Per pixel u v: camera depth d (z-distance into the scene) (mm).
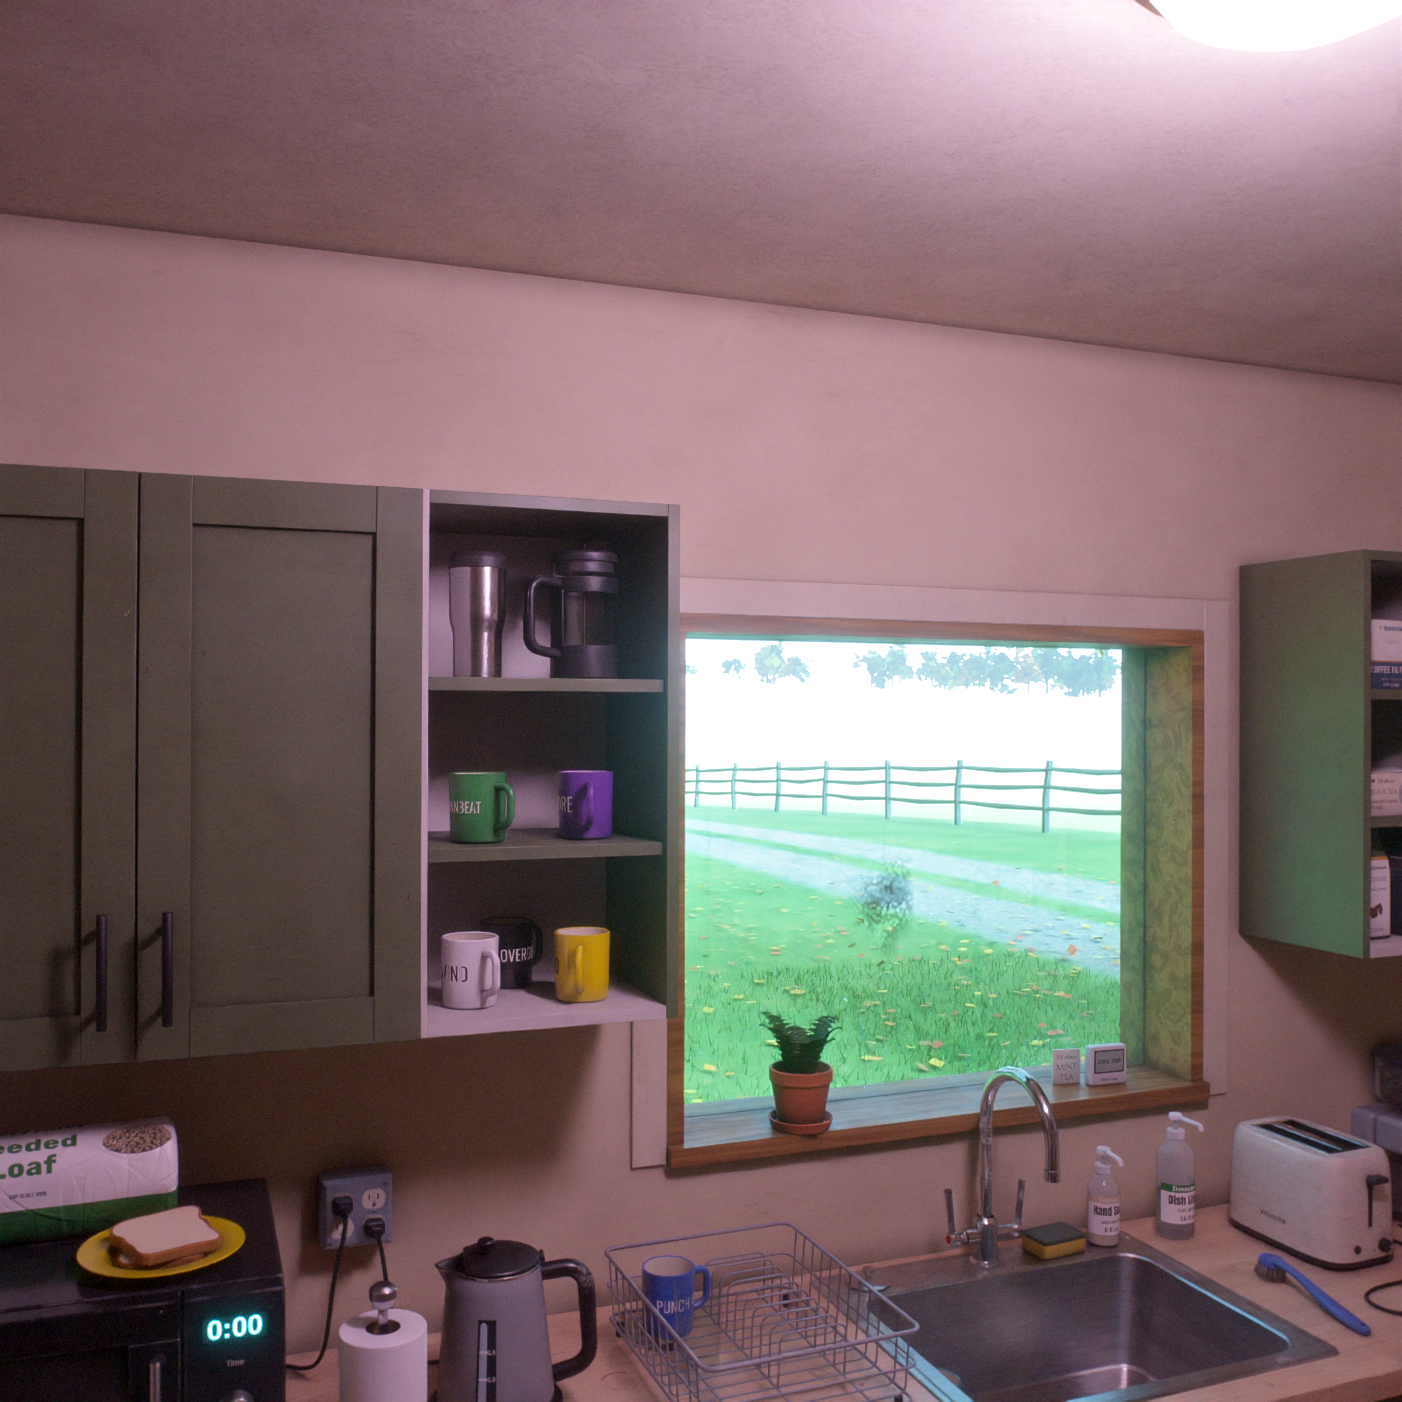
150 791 1618
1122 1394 1845
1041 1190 2453
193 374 1941
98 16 1321
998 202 1809
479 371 2091
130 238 1911
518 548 2097
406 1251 2041
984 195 1785
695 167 1698
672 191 1778
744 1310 1935
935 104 1516
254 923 1668
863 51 1395
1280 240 1942
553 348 2134
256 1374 1515
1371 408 2757
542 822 2108
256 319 1972
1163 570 2561
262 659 1673
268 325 1978
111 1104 1894
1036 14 1316
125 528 1610
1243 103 1504
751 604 2245
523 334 2117
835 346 2313
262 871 1672
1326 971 2702
